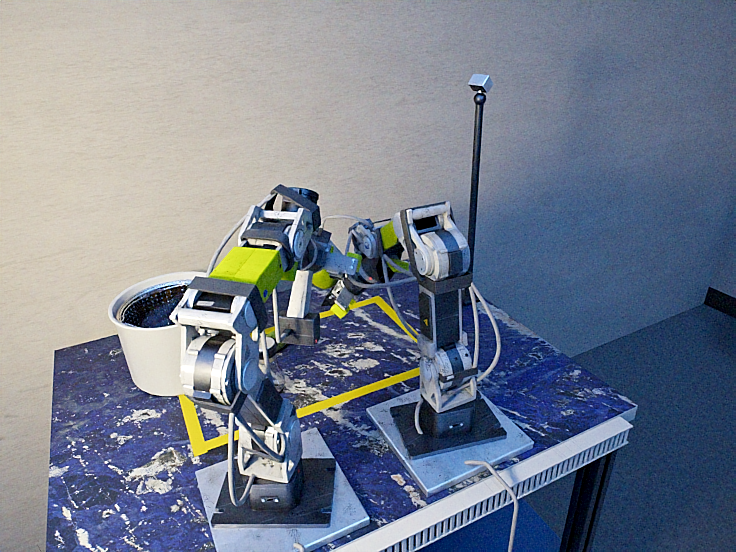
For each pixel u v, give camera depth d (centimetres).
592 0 161.6
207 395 59.3
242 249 69.1
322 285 96.9
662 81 190.4
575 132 181.1
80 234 122.7
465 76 152.3
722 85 206.8
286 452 76.1
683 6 180.0
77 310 129.5
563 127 177.6
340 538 78.7
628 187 206.1
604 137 188.6
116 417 103.5
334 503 82.2
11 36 102.2
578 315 225.9
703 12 185.5
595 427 97.2
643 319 251.4
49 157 113.5
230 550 75.7
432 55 144.8
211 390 59.0
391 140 149.9
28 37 103.4
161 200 127.9
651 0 172.3
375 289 145.2
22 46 103.6
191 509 84.1
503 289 197.2
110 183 121.2
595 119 182.9
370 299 140.4
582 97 176.0
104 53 110.3
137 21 110.6
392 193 157.4
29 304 123.8
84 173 117.9
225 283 61.4
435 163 160.0
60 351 124.2
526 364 113.7
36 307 124.8
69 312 128.8
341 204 151.0
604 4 164.3
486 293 193.9
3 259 117.5
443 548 131.5
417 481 86.3
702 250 250.3
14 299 121.9
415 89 146.7
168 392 107.4
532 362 114.3
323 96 135.6
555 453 92.0
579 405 101.9
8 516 143.6
